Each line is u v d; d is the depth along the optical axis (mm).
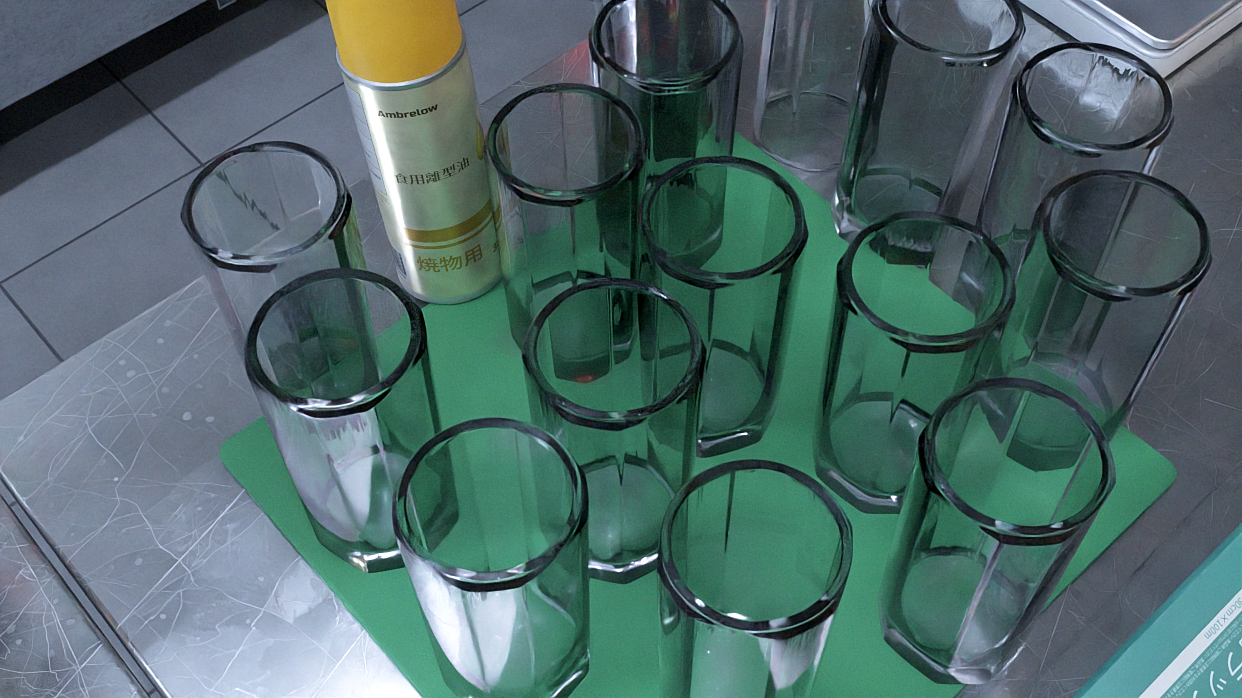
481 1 2108
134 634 664
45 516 700
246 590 676
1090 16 866
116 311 1781
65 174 1916
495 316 763
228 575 681
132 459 719
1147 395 734
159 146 1944
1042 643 656
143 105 1990
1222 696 578
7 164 1928
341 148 1939
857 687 640
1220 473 707
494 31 2070
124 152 1939
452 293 761
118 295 1796
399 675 650
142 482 711
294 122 1968
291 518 694
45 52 1766
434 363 746
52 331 1764
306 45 2057
